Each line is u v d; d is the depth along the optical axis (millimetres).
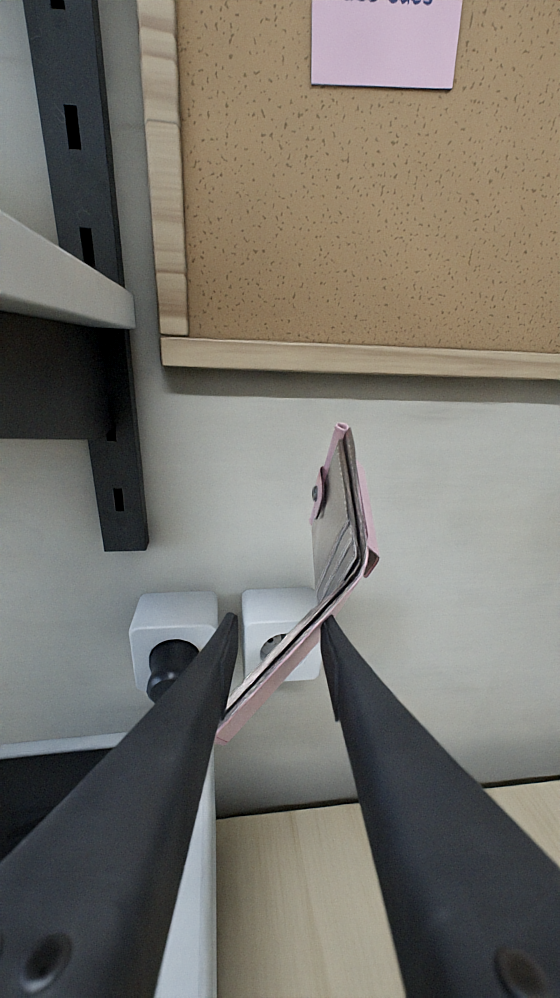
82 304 135
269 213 209
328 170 205
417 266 228
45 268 107
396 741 71
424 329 243
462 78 197
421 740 71
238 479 279
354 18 182
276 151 199
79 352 187
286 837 348
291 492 288
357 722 80
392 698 85
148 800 58
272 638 311
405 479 296
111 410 237
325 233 216
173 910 58
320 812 368
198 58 182
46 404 152
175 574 304
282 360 236
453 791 59
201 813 234
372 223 217
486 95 201
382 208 215
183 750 70
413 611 349
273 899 308
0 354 120
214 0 175
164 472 271
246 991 263
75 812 56
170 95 183
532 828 362
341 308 232
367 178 208
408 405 273
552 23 193
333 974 272
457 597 349
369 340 241
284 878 321
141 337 236
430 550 325
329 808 371
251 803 431
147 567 299
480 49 193
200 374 248
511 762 461
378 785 64
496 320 246
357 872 326
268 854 336
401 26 185
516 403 282
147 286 226
